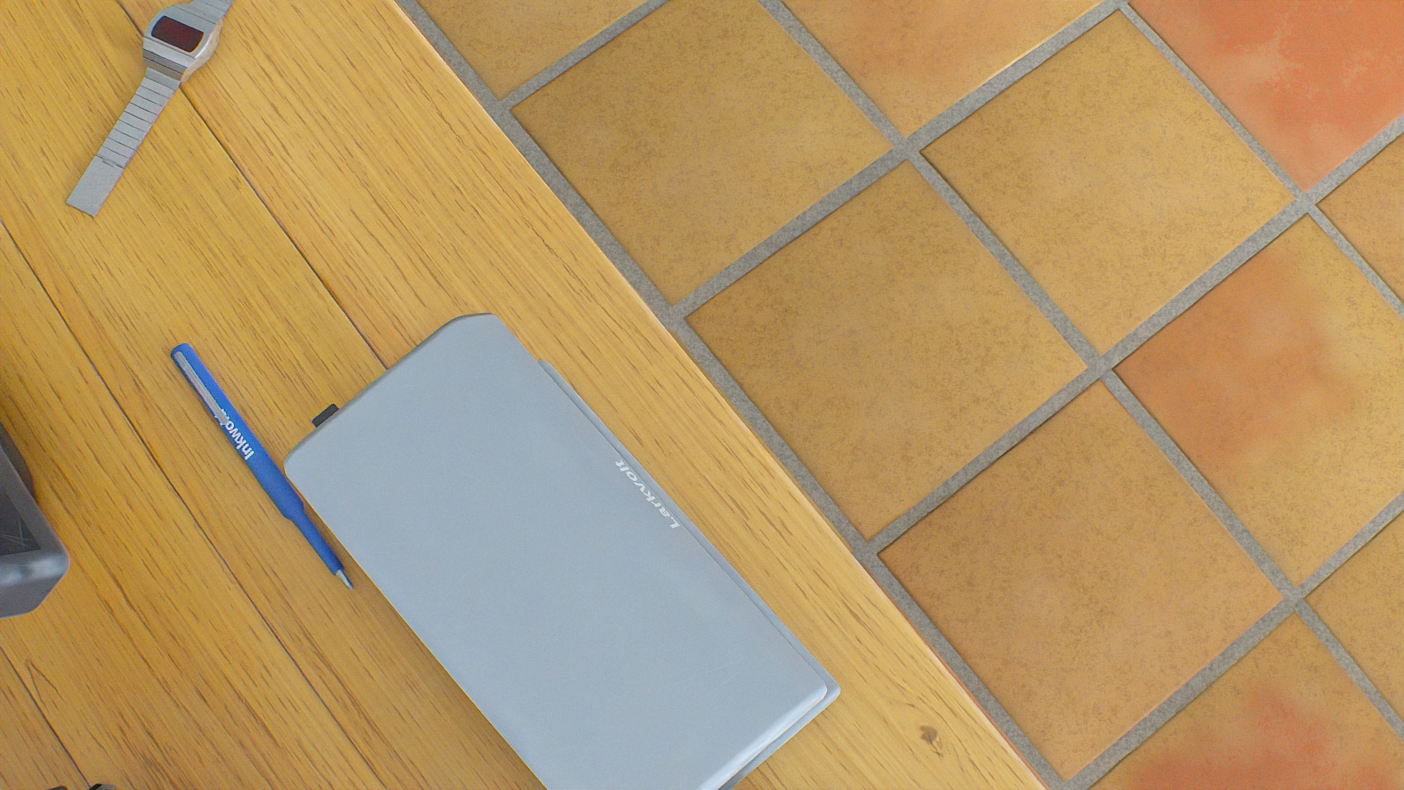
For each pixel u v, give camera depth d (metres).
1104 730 1.557
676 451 0.703
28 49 0.758
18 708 0.677
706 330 1.662
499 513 0.575
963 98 1.727
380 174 0.737
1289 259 1.677
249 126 0.745
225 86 0.750
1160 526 1.607
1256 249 1.682
